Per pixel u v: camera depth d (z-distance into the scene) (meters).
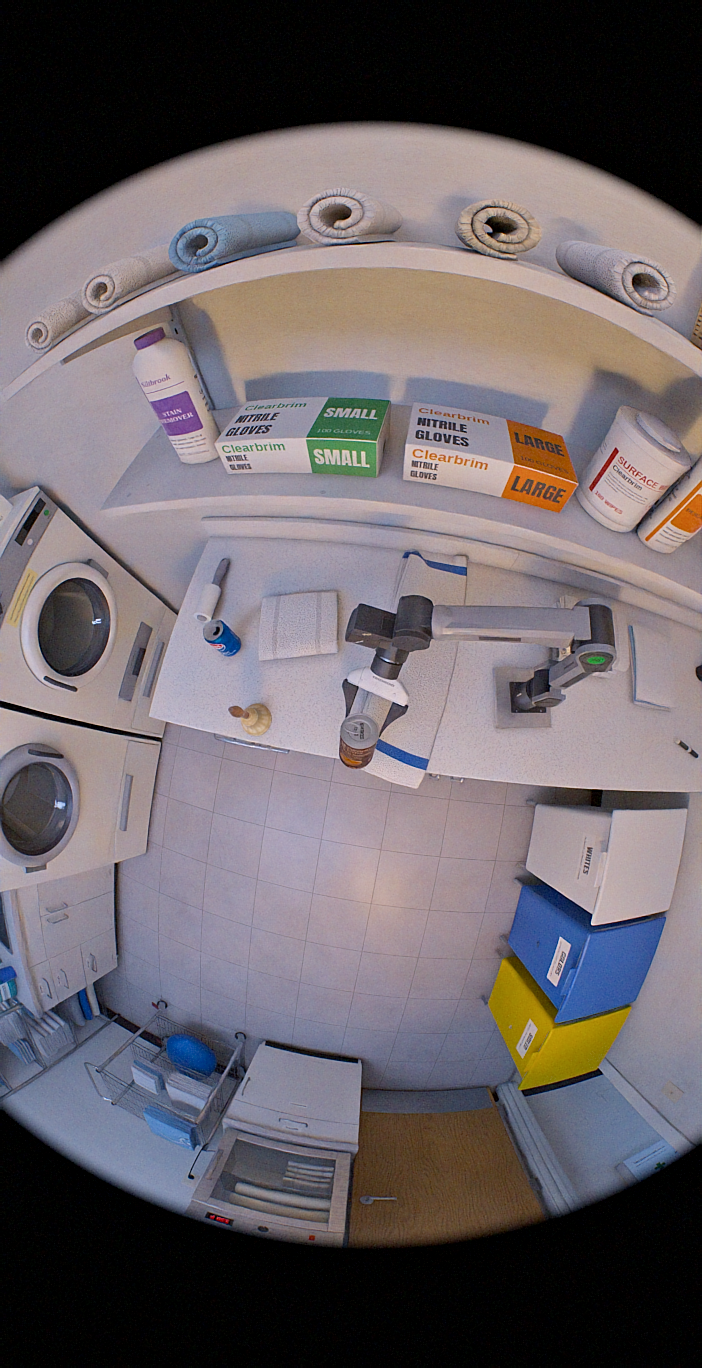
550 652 0.828
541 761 0.764
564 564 0.816
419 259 0.102
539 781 0.752
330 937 1.413
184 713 0.799
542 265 0.152
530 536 0.404
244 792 1.606
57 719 0.971
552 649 0.821
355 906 1.460
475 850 1.527
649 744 0.765
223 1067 1.068
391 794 1.605
